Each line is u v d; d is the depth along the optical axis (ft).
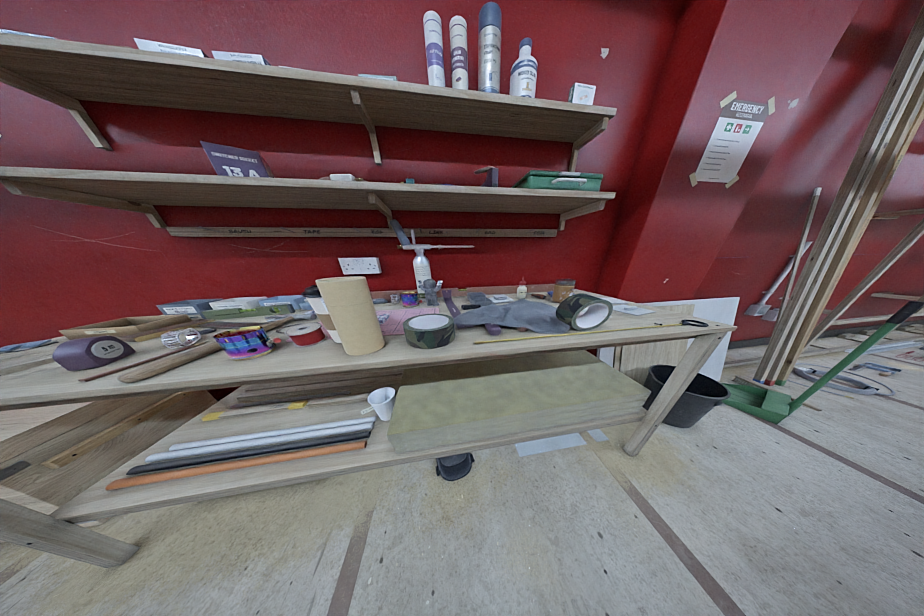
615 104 2.314
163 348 1.354
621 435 2.790
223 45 1.661
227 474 1.686
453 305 2.347
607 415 2.175
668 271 3.042
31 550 1.766
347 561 1.672
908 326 6.323
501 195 1.901
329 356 1.207
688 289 3.297
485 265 2.972
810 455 2.477
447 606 1.450
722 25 1.798
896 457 2.436
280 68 1.460
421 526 1.883
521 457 2.509
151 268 2.291
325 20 1.689
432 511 1.992
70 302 2.311
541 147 2.389
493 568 1.623
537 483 2.221
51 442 1.734
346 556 1.700
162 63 1.366
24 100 1.621
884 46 2.510
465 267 2.933
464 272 2.967
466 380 2.321
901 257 4.641
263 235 2.249
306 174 2.136
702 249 2.955
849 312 5.401
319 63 1.794
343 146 2.082
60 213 1.958
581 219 2.892
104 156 1.834
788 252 3.931
